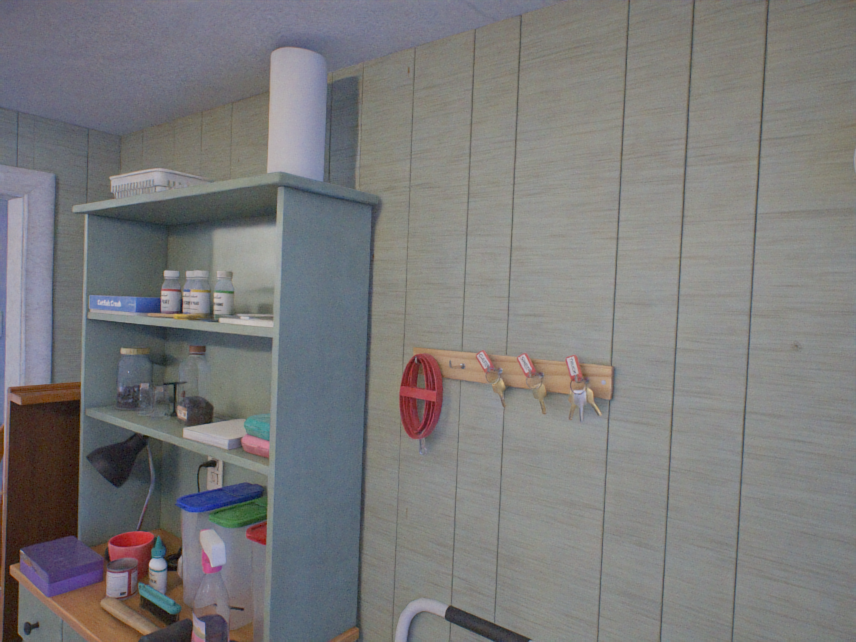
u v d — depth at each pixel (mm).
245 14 1153
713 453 904
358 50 1296
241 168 1643
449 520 1208
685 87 929
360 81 1363
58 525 1739
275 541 1158
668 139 945
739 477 882
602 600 1011
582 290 1033
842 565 805
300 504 1202
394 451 1299
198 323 1322
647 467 965
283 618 1183
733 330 887
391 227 1304
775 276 854
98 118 1883
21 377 1880
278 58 1237
